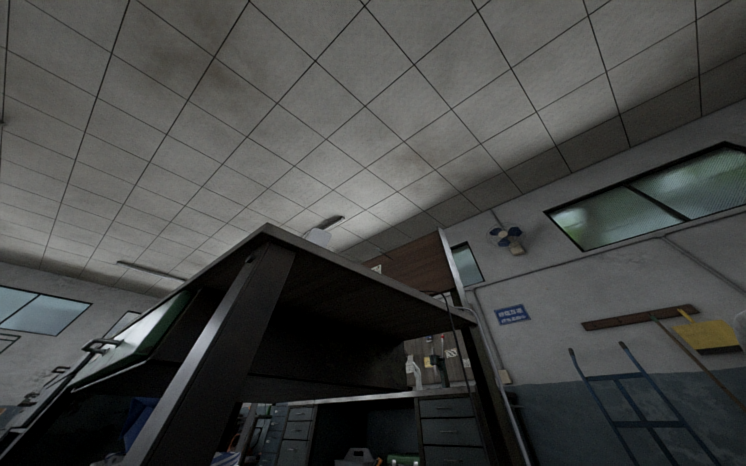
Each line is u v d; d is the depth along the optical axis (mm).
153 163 3015
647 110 2509
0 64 2195
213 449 144
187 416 145
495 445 361
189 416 146
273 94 2390
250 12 1918
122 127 2653
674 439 1444
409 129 2669
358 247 4412
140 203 3552
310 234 616
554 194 3092
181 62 2181
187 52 2123
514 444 345
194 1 1870
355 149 2862
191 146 2833
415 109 2501
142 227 3977
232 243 4318
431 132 2695
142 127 2653
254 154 2913
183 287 358
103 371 365
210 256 4646
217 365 170
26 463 989
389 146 2832
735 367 1473
